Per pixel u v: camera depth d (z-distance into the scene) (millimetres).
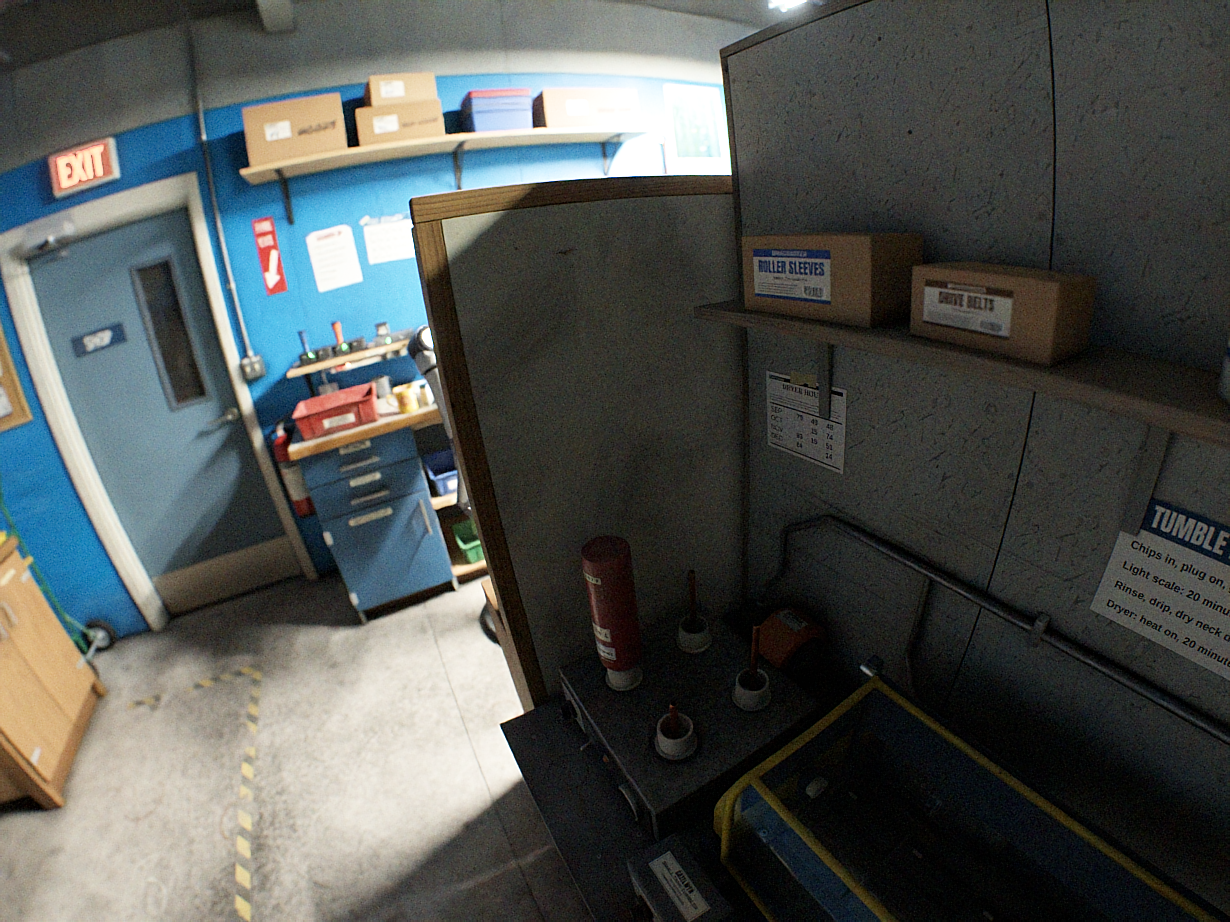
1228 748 308
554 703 1006
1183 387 287
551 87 2382
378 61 1948
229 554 2332
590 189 756
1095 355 382
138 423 1936
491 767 1472
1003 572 587
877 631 833
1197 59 233
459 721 1656
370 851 1180
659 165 2822
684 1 2563
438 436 2675
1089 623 478
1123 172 338
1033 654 557
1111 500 437
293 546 2439
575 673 941
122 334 1792
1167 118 281
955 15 420
